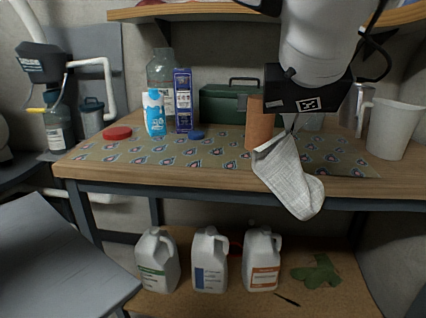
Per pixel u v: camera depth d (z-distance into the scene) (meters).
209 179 0.565
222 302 0.979
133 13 0.734
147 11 0.729
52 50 0.893
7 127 1.041
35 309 0.238
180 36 0.994
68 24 0.996
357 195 0.545
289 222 1.357
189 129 0.819
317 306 0.938
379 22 0.670
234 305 0.966
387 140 0.640
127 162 0.618
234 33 0.970
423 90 0.850
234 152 0.686
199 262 0.934
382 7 0.181
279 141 0.524
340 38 0.210
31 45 0.867
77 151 0.677
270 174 0.526
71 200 0.666
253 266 0.952
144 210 1.423
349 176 0.572
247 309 0.948
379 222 1.119
